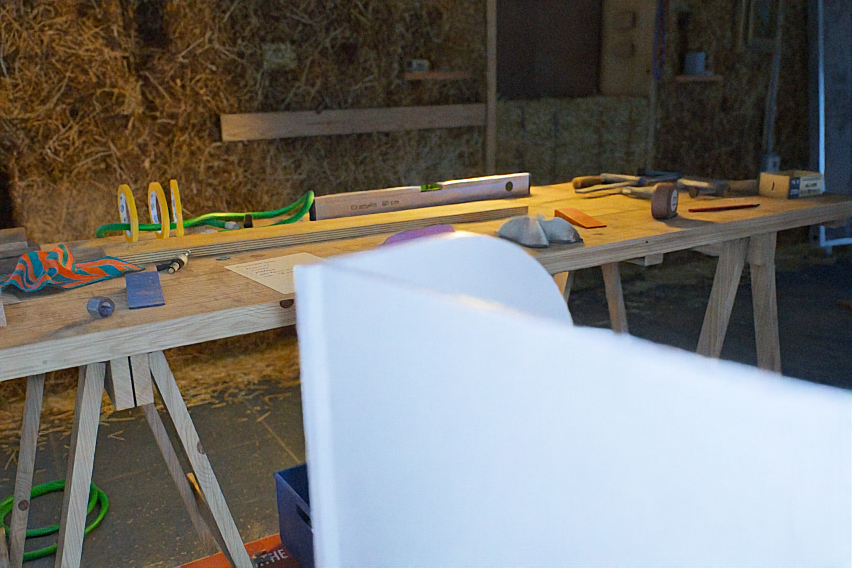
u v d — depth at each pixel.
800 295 3.583
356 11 2.810
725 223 1.431
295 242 1.334
